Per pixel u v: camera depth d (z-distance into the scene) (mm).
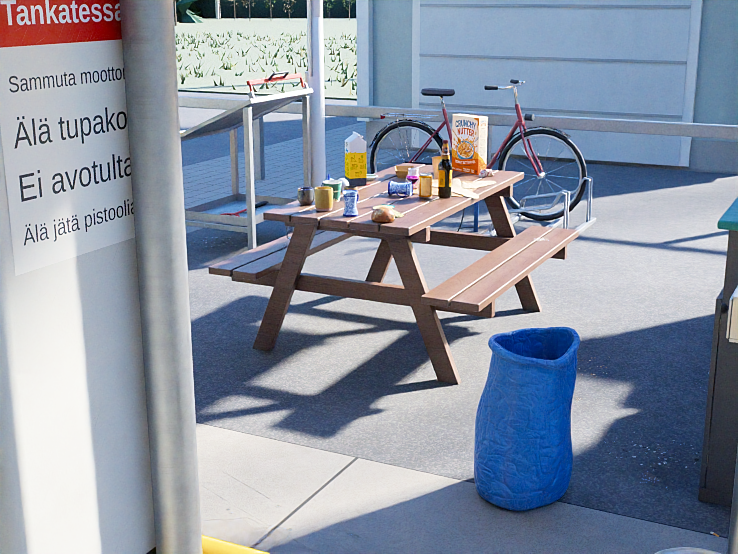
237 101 9307
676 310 5582
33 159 1085
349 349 4993
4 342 1084
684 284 6069
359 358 4872
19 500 1133
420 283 4507
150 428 1290
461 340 5117
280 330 5272
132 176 1207
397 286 4629
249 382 4579
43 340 1131
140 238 1219
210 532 3316
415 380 4597
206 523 3372
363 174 5207
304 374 4672
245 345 5052
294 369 4733
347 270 6387
